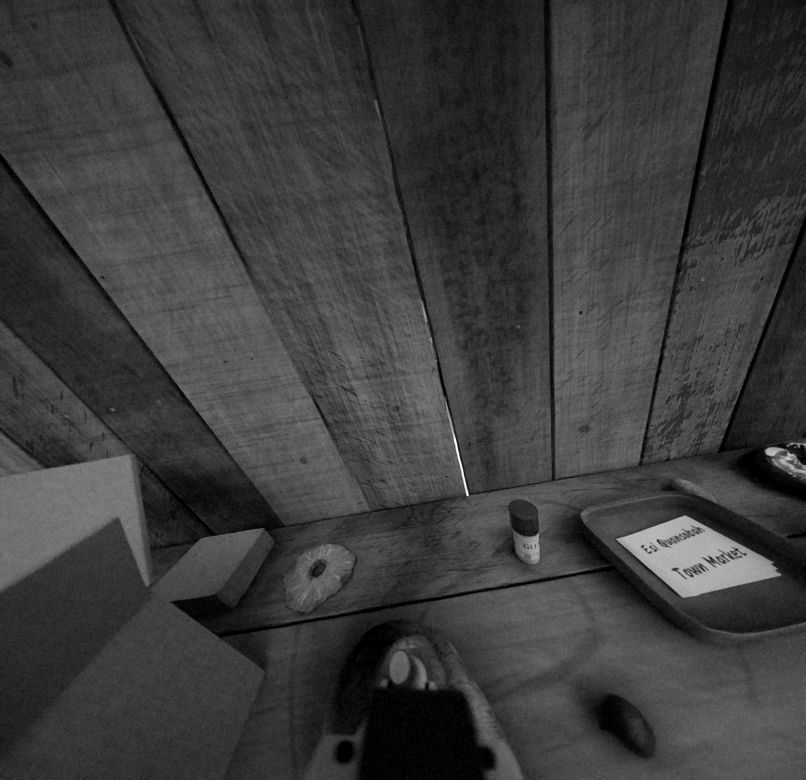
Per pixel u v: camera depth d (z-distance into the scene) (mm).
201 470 314
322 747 68
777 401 340
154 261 216
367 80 180
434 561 265
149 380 260
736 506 270
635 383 310
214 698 155
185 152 189
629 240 239
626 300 264
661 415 335
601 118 199
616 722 135
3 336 232
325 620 225
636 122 202
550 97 192
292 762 149
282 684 185
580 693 157
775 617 176
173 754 129
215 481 323
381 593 240
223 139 187
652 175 218
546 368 291
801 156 221
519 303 257
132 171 190
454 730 59
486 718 134
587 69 186
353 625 217
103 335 238
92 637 107
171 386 265
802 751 126
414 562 267
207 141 187
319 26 167
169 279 223
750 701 143
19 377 249
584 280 252
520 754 139
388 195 210
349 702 144
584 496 321
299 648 206
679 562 220
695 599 194
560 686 161
